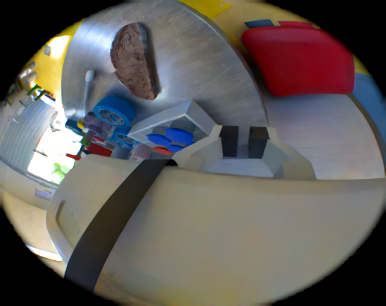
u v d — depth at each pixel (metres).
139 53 0.094
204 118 0.225
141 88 0.169
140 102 0.228
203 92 0.178
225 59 0.104
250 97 0.165
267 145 0.051
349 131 0.172
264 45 0.147
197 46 0.089
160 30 0.059
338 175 0.174
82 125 0.363
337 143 0.204
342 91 0.138
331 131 0.228
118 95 0.205
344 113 0.190
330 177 0.191
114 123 0.283
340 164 0.180
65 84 0.137
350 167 0.149
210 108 0.218
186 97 0.198
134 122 0.327
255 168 0.357
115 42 0.063
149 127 0.253
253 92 0.152
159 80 0.161
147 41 0.078
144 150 0.485
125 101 0.225
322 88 0.193
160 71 0.140
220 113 0.227
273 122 0.391
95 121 0.279
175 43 0.085
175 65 0.127
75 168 0.051
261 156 0.061
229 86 0.153
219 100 0.191
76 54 0.060
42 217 0.745
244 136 0.296
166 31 0.062
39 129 1.235
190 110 0.192
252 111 0.198
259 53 0.185
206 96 0.187
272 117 0.402
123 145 0.518
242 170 0.380
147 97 0.195
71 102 0.224
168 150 0.309
